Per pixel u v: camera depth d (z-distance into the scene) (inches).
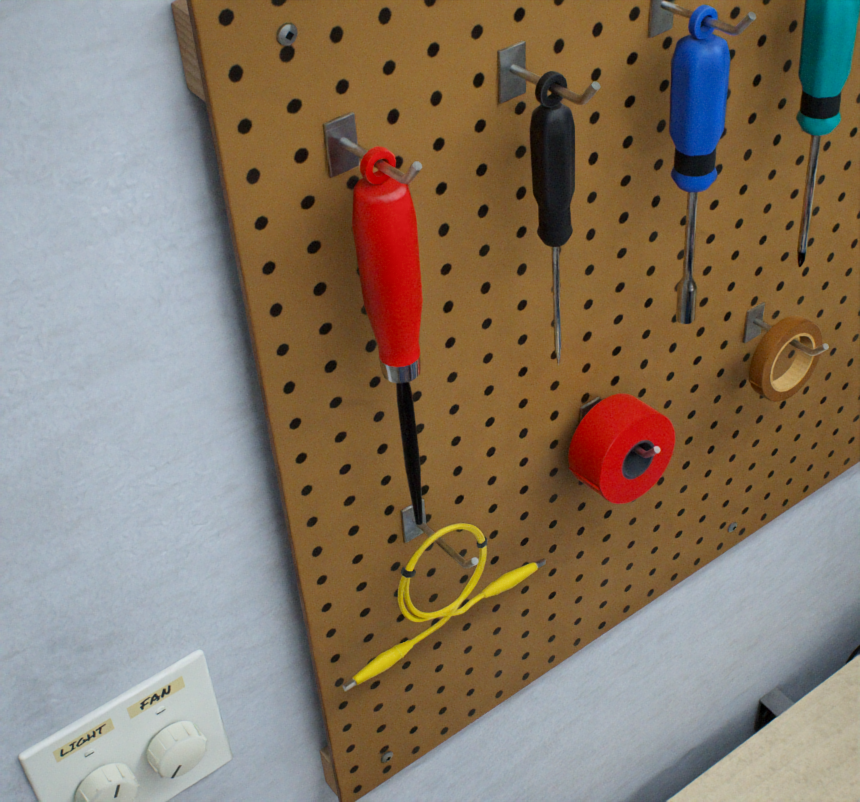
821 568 50.76
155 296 24.39
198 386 26.23
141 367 25.09
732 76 29.82
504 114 26.08
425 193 25.92
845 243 36.87
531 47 25.56
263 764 34.75
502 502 33.37
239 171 22.91
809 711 51.90
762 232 34.00
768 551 46.95
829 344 39.49
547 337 30.83
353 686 31.46
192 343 25.54
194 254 24.42
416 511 28.65
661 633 45.21
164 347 25.17
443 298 27.89
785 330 34.72
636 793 51.55
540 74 26.10
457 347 29.03
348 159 24.15
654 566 40.28
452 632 35.23
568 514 35.61
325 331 26.28
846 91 32.90
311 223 24.55
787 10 29.75
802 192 34.14
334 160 23.96
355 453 28.85
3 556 25.51
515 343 30.21
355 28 22.79
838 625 55.19
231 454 27.82
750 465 40.57
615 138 28.51
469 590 32.14
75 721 29.25
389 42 23.40
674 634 45.88
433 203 26.20
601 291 31.15
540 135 24.99
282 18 21.78
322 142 23.68
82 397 24.61
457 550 33.29
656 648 45.60
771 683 54.06
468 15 24.17
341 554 30.47
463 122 25.52
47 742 28.89
